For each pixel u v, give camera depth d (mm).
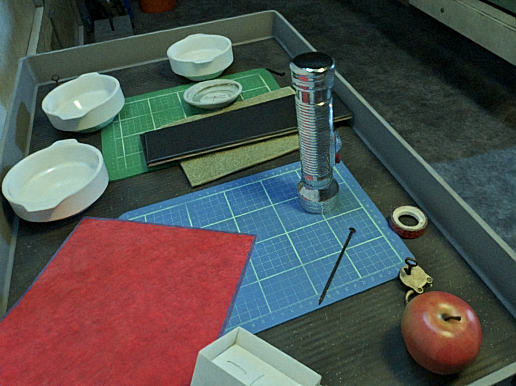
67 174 636
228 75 868
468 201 1698
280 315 461
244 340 418
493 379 350
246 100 782
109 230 562
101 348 442
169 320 459
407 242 532
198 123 702
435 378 408
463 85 2360
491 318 452
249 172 644
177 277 501
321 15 3191
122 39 891
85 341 448
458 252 517
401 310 463
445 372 385
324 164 534
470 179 1793
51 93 744
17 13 1512
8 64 1264
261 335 448
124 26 2396
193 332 448
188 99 754
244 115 714
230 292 482
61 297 490
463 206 496
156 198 610
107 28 2385
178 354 431
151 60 934
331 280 488
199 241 540
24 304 485
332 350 433
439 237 536
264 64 903
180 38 933
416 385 404
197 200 599
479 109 2178
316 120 496
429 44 2756
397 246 524
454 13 1872
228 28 960
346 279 492
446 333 379
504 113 2143
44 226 578
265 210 579
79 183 631
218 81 814
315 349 434
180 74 830
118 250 535
